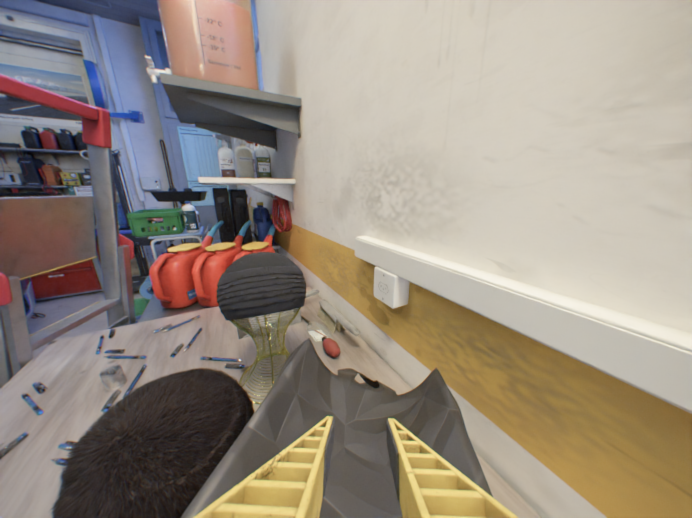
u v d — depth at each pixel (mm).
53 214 780
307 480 89
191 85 796
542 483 363
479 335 420
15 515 365
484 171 371
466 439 284
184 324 878
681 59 208
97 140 840
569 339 275
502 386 397
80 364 679
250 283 468
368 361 687
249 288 466
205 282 1143
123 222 3402
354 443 329
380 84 549
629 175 244
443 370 508
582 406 306
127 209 3225
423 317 537
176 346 755
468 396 460
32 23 2711
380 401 407
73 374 642
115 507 278
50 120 3078
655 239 235
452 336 473
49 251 791
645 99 228
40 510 370
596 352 256
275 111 979
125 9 2831
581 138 270
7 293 617
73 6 2783
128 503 284
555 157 293
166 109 3246
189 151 3479
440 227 460
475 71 361
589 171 269
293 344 763
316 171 949
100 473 293
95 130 830
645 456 263
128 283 1032
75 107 741
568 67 271
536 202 317
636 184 240
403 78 486
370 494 267
